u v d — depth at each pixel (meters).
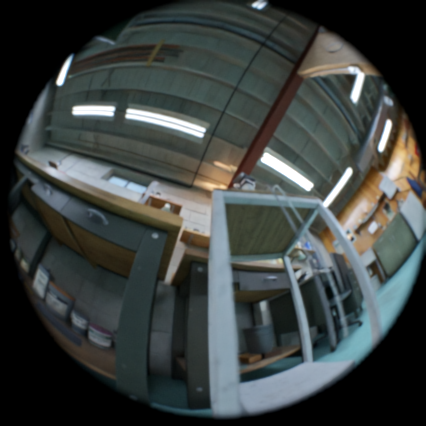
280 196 0.379
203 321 0.413
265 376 0.292
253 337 0.552
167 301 0.816
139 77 1.050
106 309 0.511
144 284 0.326
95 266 0.637
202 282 0.560
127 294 0.273
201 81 1.261
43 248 0.342
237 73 1.178
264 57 0.938
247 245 0.541
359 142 1.461
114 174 1.705
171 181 1.985
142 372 0.095
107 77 0.778
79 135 1.362
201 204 1.931
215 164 1.974
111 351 0.185
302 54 0.633
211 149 1.956
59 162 0.920
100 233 0.357
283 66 0.959
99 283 0.621
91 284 0.569
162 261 0.697
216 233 0.248
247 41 0.666
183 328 0.648
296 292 0.428
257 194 0.373
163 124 1.397
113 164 1.701
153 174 1.973
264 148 1.540
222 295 0.158
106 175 1.523
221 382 0.052
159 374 0.288
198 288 0.529
